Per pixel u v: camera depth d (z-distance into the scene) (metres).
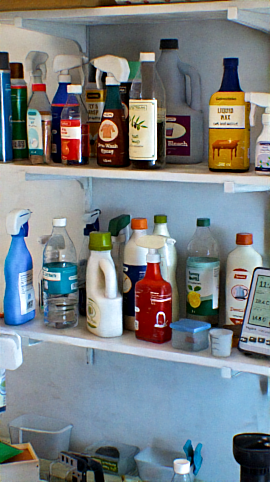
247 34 2.171
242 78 2.192
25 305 2.292
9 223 2.253
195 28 2.231
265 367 1.945
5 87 2.204
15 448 2.388
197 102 2.169
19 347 2.179
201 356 2.018
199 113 2.173
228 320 2.202
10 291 2.274
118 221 2.276
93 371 2.519
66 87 2.202
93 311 2.179
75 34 2.317
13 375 2.654
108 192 2.414
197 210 2.298
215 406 2.355
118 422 2.504
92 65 2.279
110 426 2.518
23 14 2.105
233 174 1.935
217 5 1.880
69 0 1.974
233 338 2.082
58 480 2.512
